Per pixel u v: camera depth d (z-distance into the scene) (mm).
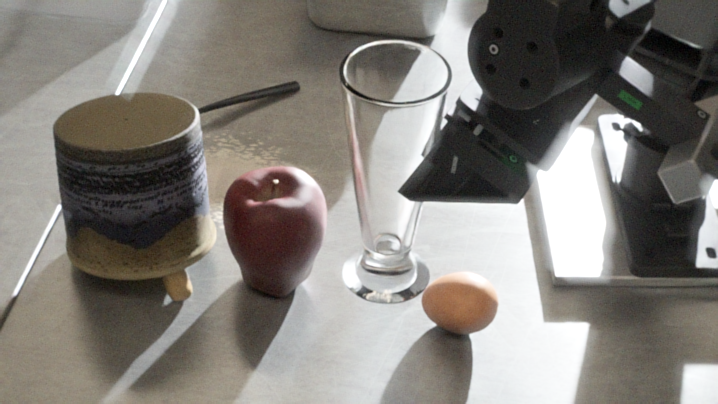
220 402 963
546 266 1076
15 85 1241
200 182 1023
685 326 1029
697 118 880
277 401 965
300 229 989
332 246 1088
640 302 1047
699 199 1098
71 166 990
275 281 1014
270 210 983
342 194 1136
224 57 1282
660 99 876
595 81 874
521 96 804
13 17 1325
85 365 986
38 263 1066
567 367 995
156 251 1010
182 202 1008
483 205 1129
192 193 1014
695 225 1085
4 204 1117
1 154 1166
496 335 1018
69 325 1016
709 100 913
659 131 880
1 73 1255
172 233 1011
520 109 893
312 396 969
